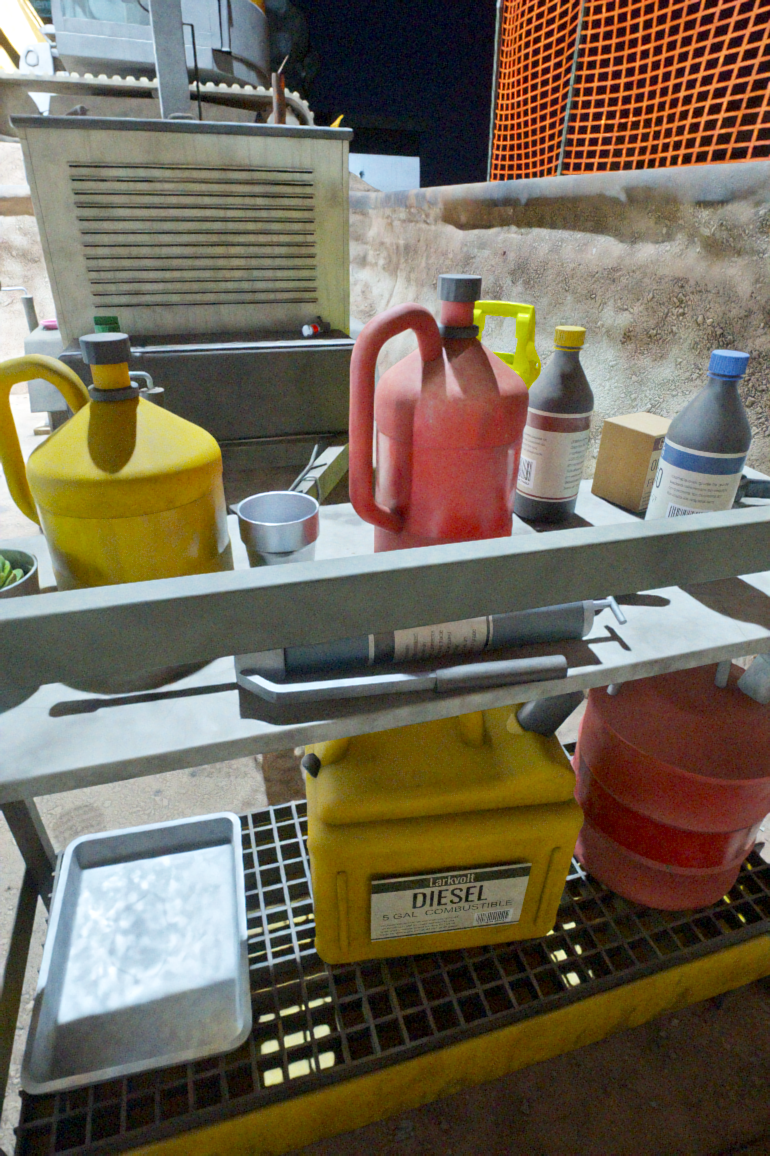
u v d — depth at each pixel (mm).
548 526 815
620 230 2358
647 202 2160
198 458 566
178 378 1934
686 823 842
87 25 4345
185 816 1396
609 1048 1013
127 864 985
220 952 870
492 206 3202
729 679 905
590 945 909
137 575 565
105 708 502
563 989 842
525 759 771
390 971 1021
